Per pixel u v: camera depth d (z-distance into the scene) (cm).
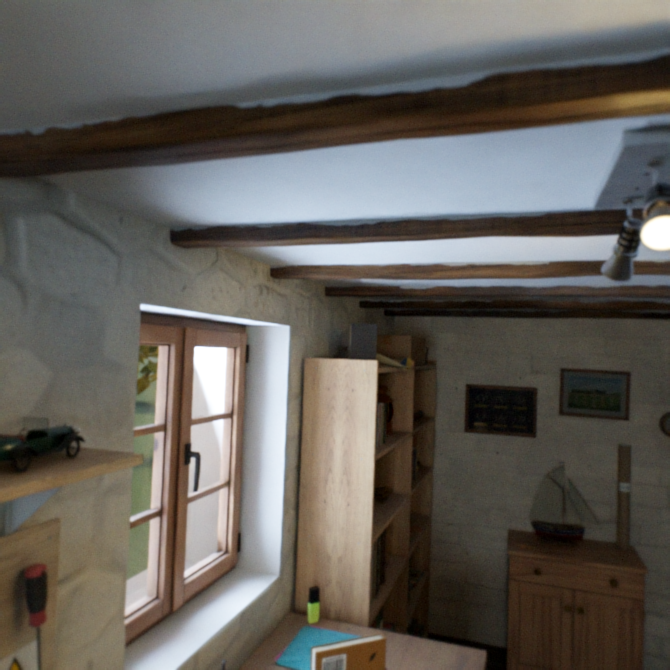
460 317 376.2
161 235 135.5
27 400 99.7
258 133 66.8
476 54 54.4
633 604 298.4
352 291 244.3
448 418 376.3
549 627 311.5
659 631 330.7
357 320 300.3
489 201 105.0
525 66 56.3
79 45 55.4
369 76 59.5
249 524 216.1
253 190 103.5
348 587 212.7
